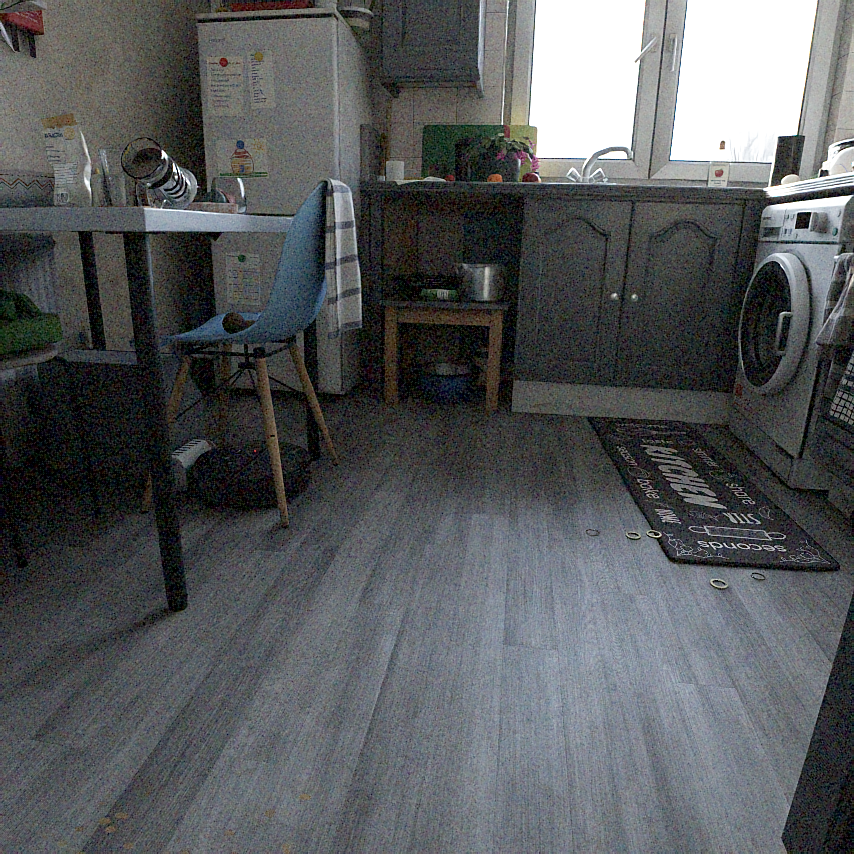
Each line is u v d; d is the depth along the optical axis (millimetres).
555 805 786
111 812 756
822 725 529
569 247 2323
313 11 2182
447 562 1380
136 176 1094
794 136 2188
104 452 1734
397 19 2430
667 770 841
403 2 2415
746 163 2749
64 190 1098
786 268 1798
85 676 992
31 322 1309
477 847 728
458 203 2887
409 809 777
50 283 1837
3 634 1086
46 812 751
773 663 1061
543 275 2375
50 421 1731
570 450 2124
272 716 924
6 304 1264
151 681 987
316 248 1458
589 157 2650
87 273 1892
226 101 2316
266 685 988
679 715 942
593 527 1562
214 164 2395
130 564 1334
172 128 2588
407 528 1535
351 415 2470
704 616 1196
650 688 999
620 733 906
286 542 1450
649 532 1516
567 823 761
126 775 811
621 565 1381
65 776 804
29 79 1807
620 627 1159
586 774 834
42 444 1961
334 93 2257
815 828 523
